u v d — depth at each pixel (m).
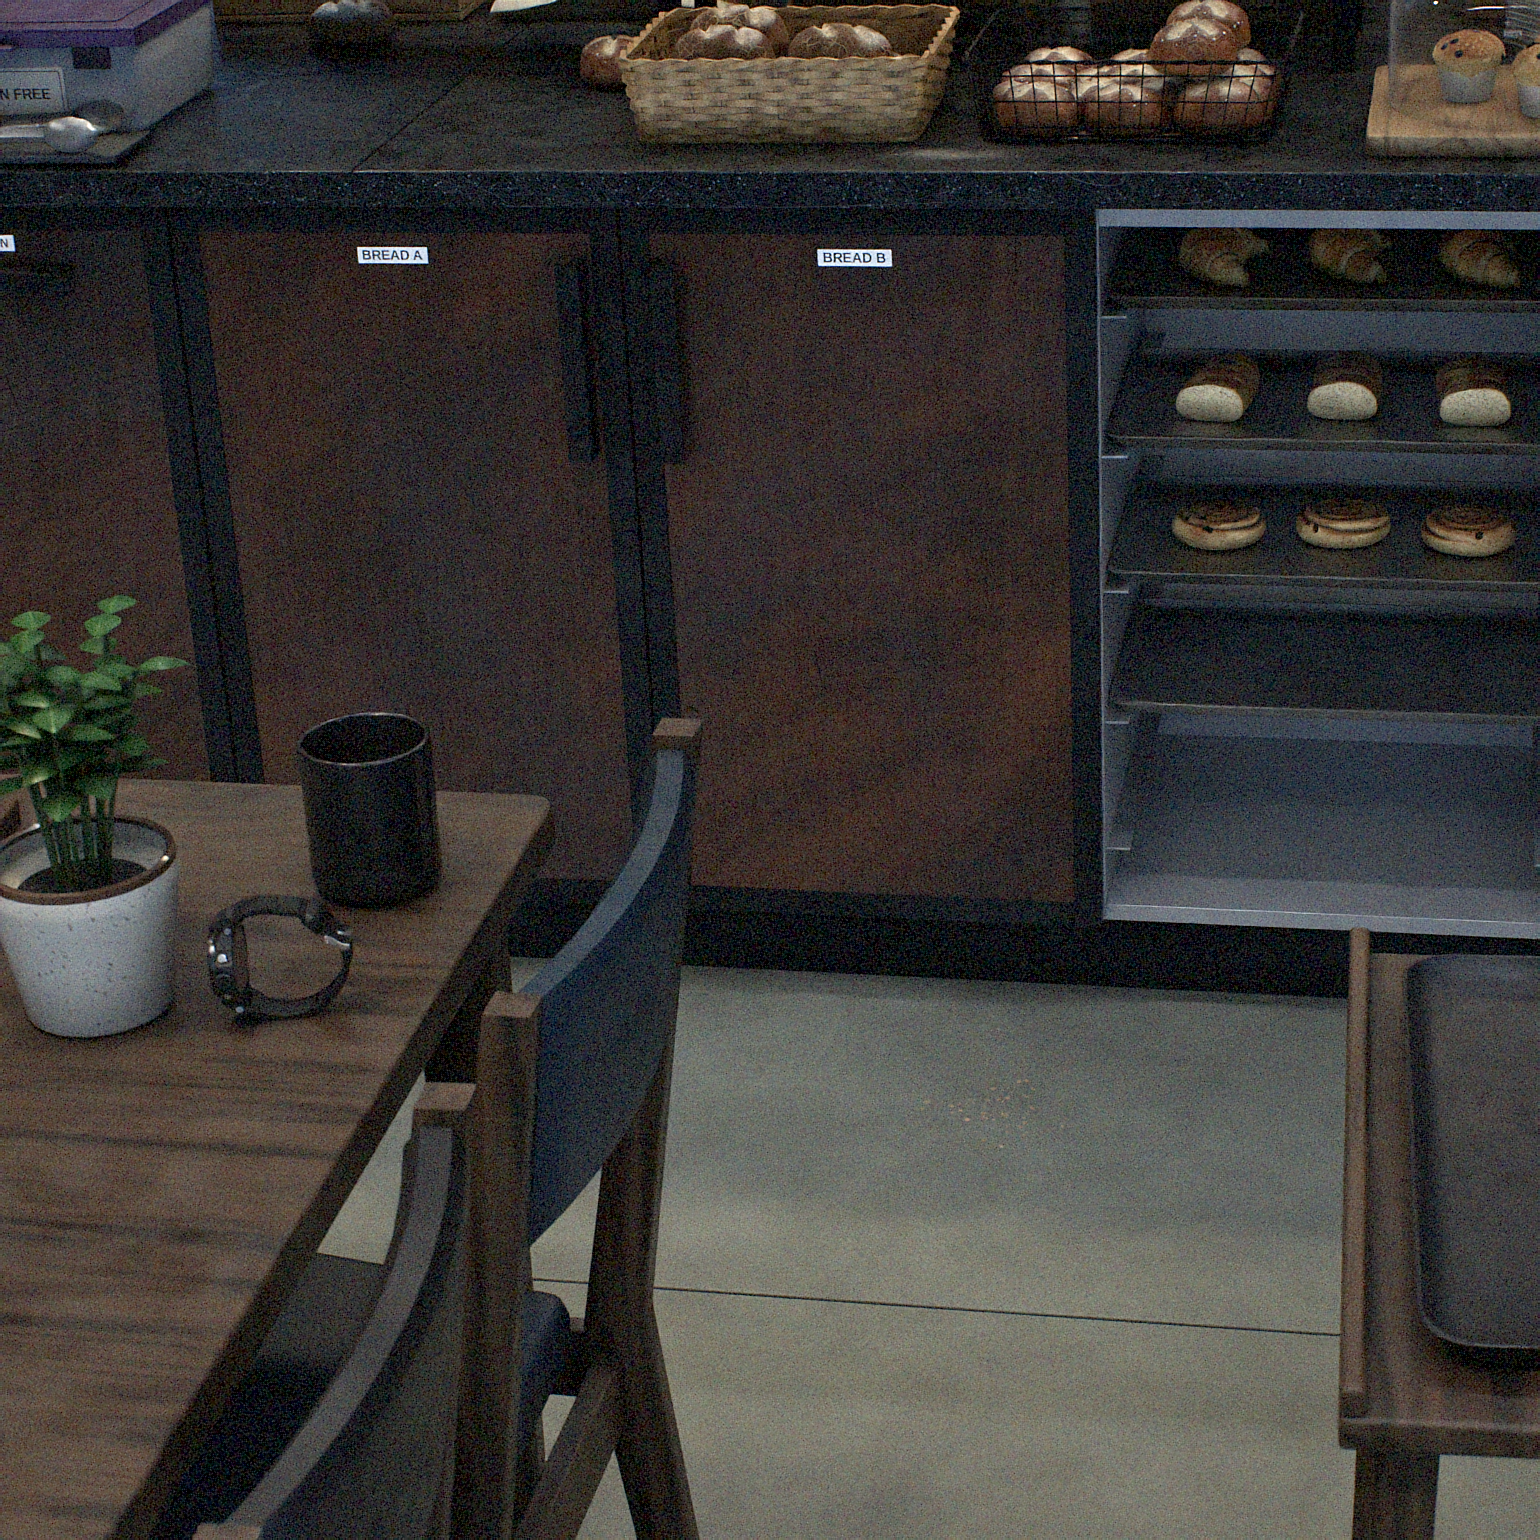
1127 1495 2.748
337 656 3.488
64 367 3.413
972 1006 3.523
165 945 1.974
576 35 3.745
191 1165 1.835
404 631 3.460
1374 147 3.080
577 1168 1.869
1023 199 3.110
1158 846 3.569
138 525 3.471
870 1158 3.254
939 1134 3.288
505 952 2.265
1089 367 3.194
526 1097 1.764
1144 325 3.629
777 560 3.343
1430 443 3.199
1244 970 3.506
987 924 3.545
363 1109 1.882
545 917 3.650
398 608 3.451
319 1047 1.950
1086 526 3.261
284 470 3.412
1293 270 3.307
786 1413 2.877
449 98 3.493
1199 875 3.501
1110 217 3.154
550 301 3.278
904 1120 3.316
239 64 3.700
